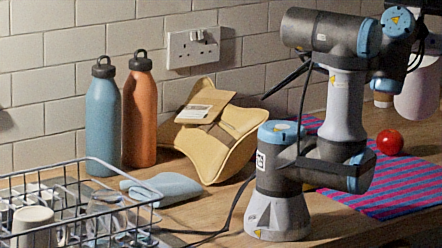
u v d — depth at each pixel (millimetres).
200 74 2778
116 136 2541
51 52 2514
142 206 2233
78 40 2547
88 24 2552
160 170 2608
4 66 2455
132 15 2615
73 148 2615
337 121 2175
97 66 2506
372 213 2413
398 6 2311
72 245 2066
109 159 2546
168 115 2752
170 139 2668
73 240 2255
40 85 2520
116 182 2532
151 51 2673
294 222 2271
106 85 2506
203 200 2455
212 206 2426
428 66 2548
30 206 2095
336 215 2406
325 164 2188
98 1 2552
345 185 2189
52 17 2493
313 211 2421
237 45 2823
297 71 2192
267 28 2866
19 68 2478
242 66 2850
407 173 2637
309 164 2202
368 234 2348
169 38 2683
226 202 2449
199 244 2248
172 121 2695
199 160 2564
